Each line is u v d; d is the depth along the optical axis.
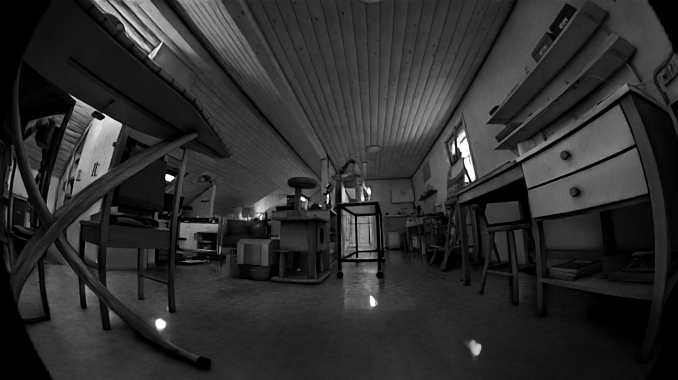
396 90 2.360
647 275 0.197
